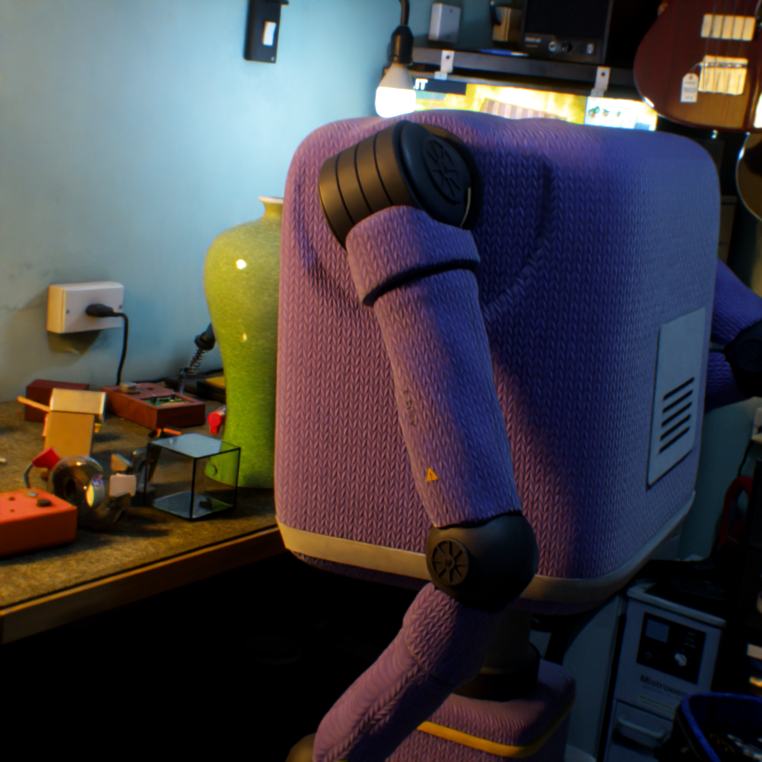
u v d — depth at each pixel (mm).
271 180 2299
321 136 1214
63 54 1880
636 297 1134
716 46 2205
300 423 1245
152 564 1371
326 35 2334
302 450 1248
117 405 1909
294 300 1231
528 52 2528
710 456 2728
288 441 1258
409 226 1059
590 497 1145
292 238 1224
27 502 1373
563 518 1148
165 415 1859
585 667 2611
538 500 1152
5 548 1321
